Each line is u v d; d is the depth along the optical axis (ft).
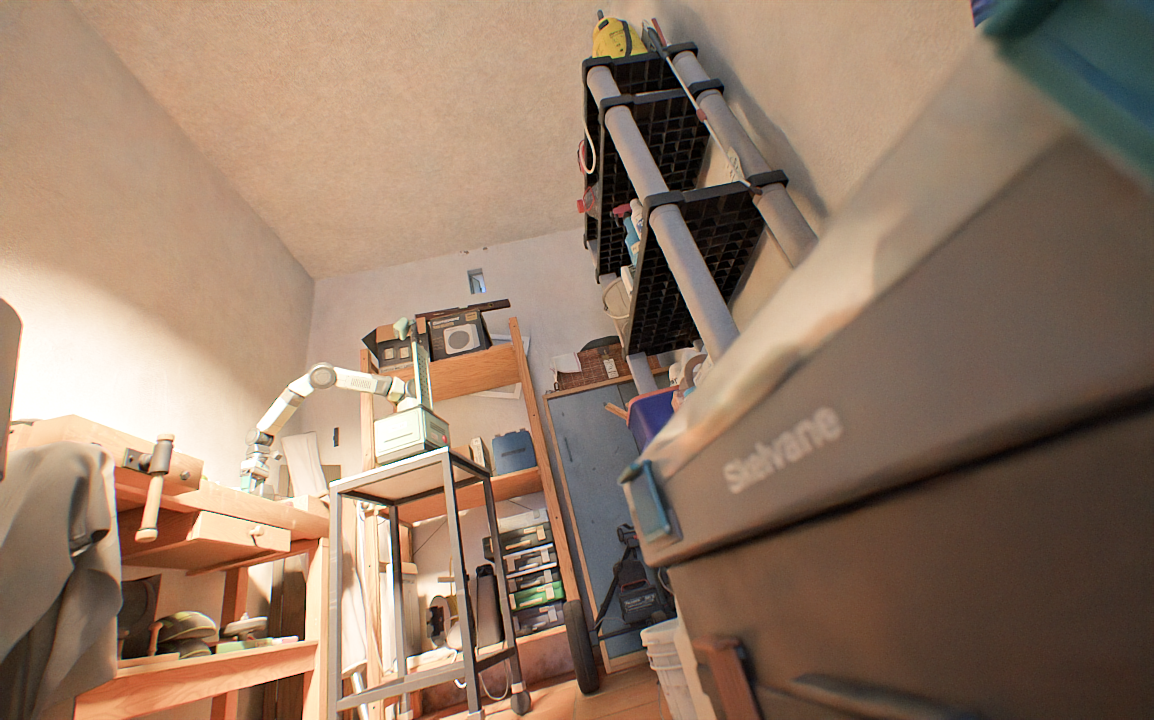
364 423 7.629
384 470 5.365
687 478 0.918
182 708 5.410
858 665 0.614
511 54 7.801
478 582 6.615
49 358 4.816
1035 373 0.329
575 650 5.114
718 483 0.799
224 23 6.548
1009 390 0.346
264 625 4.754
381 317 10.704
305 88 7.543
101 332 5.480
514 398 9.567
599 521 7.177
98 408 5.232
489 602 6.498
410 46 7.376
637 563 6.281
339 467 8.940
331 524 5.202
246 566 6.164
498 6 7.149
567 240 11.694
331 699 4.420
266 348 8.834
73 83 5.765
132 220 6.280
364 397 7.858
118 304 5.797
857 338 0.473
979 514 0.418
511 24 7.412
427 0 6.883
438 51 7.535
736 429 0.718
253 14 6.536
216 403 7.155
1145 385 0.284
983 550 0.420
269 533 5.155
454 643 6.297
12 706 2.114
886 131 3.070
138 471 3.372
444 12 7.072
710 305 3.425
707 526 0.864
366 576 6.511
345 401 9.706
